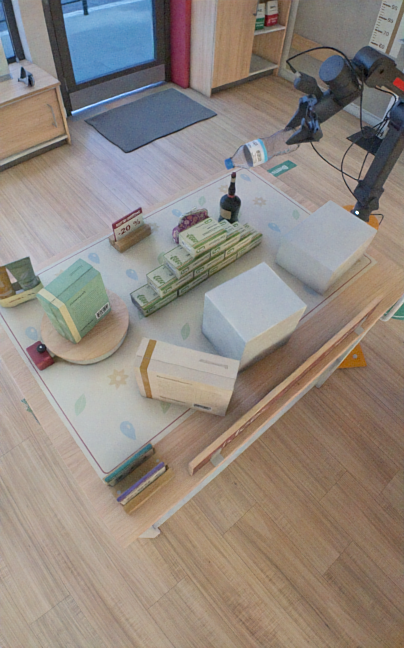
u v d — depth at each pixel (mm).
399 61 2456
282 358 844
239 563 1267
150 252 997
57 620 1132
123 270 959
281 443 1509
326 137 2771
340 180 2478
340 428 1553
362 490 1418
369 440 1529
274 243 1038
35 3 2023
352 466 1469
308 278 940
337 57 709
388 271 1005
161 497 675
